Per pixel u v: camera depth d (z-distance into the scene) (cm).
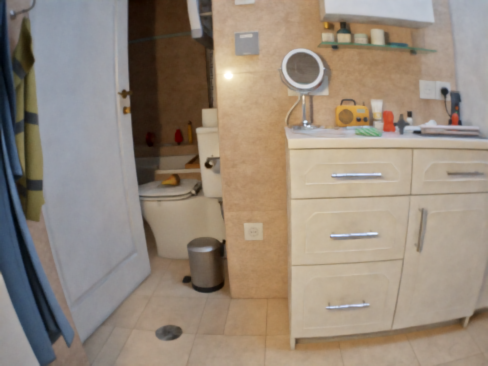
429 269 113.7
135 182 178.6
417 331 128.4
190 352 128.8
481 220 107.6
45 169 112.1
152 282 185.3
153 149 332.3
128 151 170.8
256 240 159.4
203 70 336.3
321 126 141.1
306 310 120.2
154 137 345.1
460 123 125.3
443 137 105.1
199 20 136.8
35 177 84.8
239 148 148.6
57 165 118.8
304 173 107.0
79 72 126.9
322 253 113.8
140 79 341.3
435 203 107.0
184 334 140.5
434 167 103.8
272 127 145.4
